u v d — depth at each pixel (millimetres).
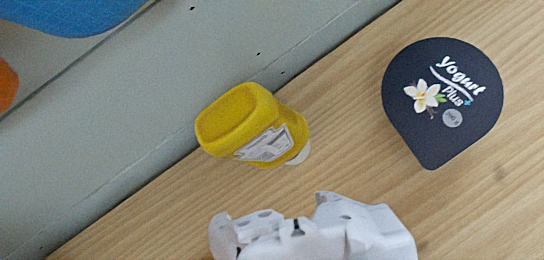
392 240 141
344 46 483
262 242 138
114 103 404
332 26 493
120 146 460
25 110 355
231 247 162
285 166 444
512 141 370
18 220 468
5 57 308
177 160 544
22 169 408
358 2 484
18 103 352
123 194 540
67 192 475
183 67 415
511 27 418
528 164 358
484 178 366
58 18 193
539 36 403
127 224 487
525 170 356
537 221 337
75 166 447
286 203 425
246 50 446
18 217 464
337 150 429
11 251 513
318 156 434
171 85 427
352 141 428
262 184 444
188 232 452
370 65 459
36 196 452
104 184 505
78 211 516
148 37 363
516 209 346
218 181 467
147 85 409
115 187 518
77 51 336
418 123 352
